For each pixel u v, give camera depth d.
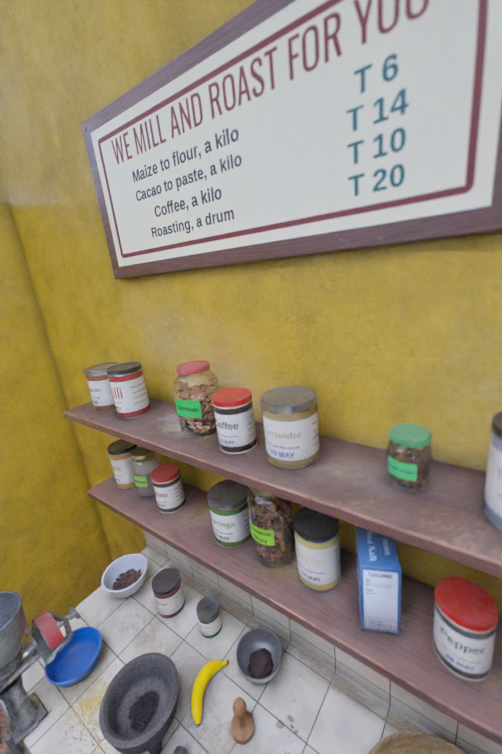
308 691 0.944
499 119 0.445
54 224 1.200
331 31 0.525
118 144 0.867
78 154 1.006
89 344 1.305
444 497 0.544
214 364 0.926
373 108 0.521
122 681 0.924
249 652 1.040
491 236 0.499
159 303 0.987
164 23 0.712
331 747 0.833
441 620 0.573
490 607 0.554
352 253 0.623
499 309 0.519
